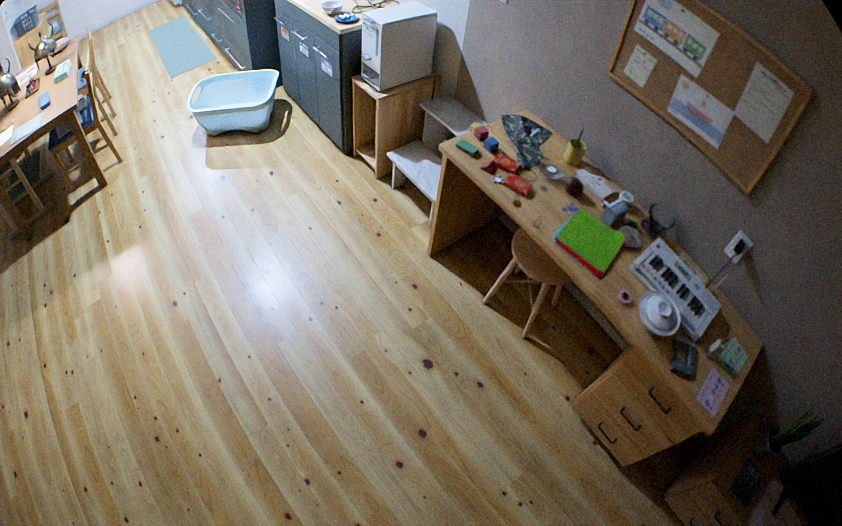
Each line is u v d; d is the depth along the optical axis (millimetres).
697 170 1263
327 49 2090
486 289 2162
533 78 1695
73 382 1682
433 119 2224
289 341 1939
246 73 2642
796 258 1024
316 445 1701
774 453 1178
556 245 1416
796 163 898
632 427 1440
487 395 1873
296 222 2300
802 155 866
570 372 1952
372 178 2506
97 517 1355
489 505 1611
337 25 1906
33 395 1593
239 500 1534
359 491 1613
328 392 1829
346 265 2178
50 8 3062
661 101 1241
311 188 2436
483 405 1847
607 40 1297
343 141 2525
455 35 1924
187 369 1813
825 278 932
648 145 1397
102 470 1484
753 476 1220
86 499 1388
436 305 2095
